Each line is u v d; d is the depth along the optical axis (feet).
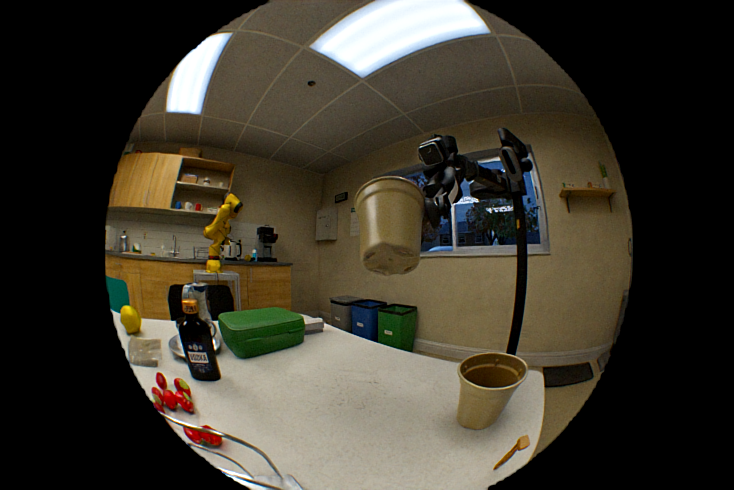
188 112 3.179
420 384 0.912
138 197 2.861
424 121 5.800
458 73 3.236
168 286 3.677
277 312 1.503
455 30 1.748
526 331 3.987
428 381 0.934
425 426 0.554
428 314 6.300
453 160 1.276
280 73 3.294
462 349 5.278
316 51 2.754
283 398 0.712
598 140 1.586
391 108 5.267
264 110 4.753
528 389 0.574
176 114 2.870
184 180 4.744
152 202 3.509
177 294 1.991
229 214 4.808
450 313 5.776
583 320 2.590
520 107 3.608
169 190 4.095
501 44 1.567
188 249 5.556
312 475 0.269
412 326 6.164
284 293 7.101
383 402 0.765
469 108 4.599
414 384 0.918
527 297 4.135
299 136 6.752
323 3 1.167
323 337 1.661
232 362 0.915
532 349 3.717
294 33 2.004
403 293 7.030
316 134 6.750
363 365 1.176
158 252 4.366
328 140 7.268
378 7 1.423
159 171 3.549
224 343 1.142
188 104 2.813
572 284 3.104
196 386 0.520
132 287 2.353
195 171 5.535
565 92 1.606
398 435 0.517
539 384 0.564
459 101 4.395
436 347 5.901
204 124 4.282
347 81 4.032
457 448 0.376
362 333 6.728
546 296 3.704
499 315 4.677
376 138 7.189
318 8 1.320
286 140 6.888
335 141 7.379
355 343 1.567
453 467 0.277
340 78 3.891
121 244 2.140
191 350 0.591
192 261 4.434
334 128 6.436
